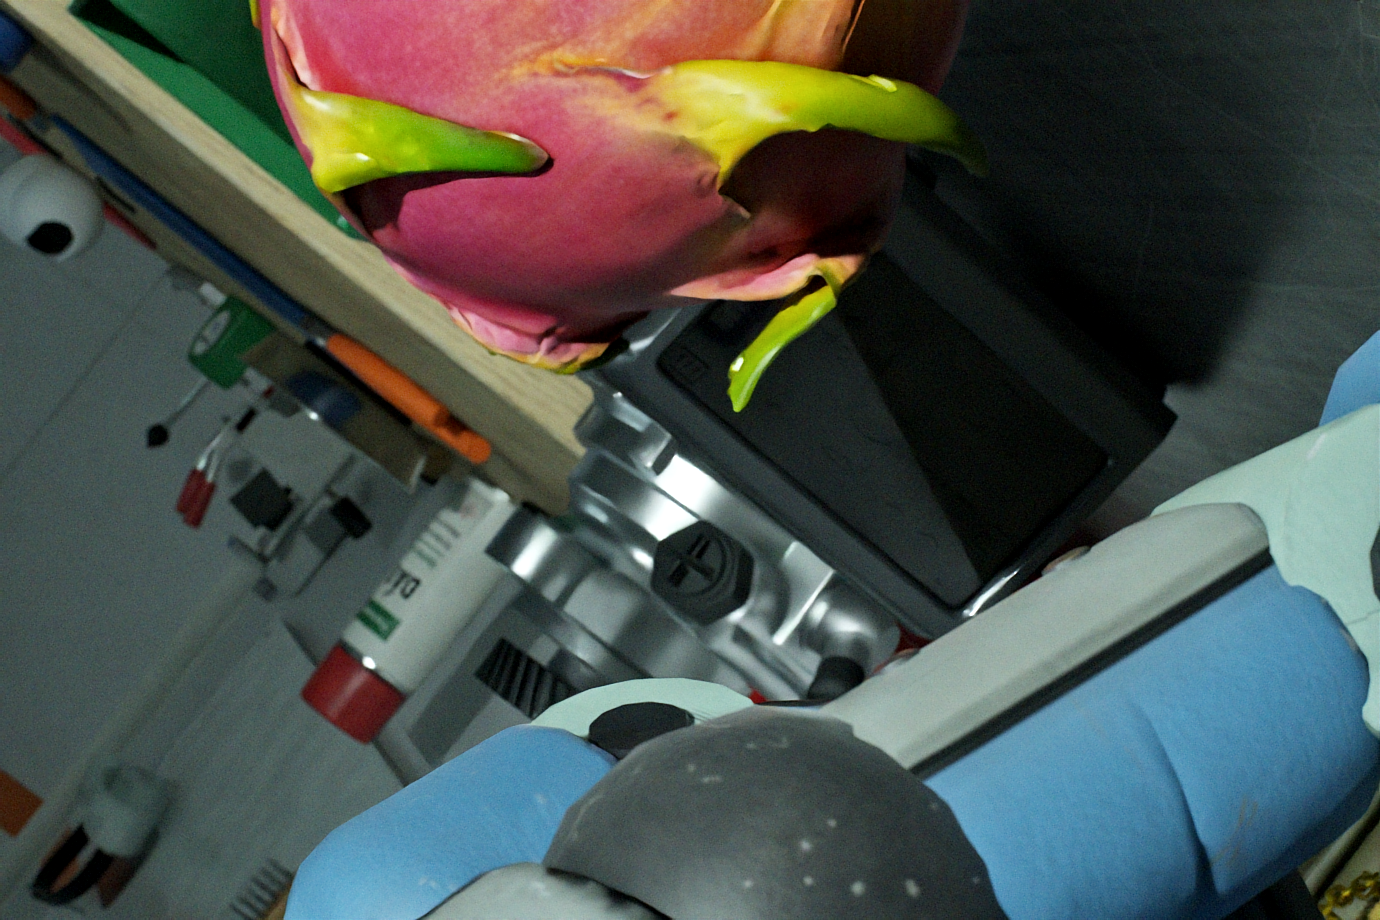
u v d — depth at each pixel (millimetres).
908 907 102
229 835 2561
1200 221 393
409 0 277
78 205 2309
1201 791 108
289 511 3140
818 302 294
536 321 315
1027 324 482
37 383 3287
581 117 273
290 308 1617
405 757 2350
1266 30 309
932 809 104
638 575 636
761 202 284
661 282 294
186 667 3354
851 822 102
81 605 3322
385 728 2461
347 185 290
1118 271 449
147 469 3328
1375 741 113
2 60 1095
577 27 269
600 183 277
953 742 106
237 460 3354
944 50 289
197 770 2845
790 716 107
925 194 472
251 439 2589
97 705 3337
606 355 328
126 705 3344
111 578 3328
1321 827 113
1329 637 112
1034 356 484
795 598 631
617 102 271
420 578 2055
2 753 3313
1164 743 108
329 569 3080
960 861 103
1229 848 109
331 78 291
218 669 3207
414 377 1445
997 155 437
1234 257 397
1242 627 111
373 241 305
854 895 101
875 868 102
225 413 3346
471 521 2058
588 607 620
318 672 2062
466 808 134
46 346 3286
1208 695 109
